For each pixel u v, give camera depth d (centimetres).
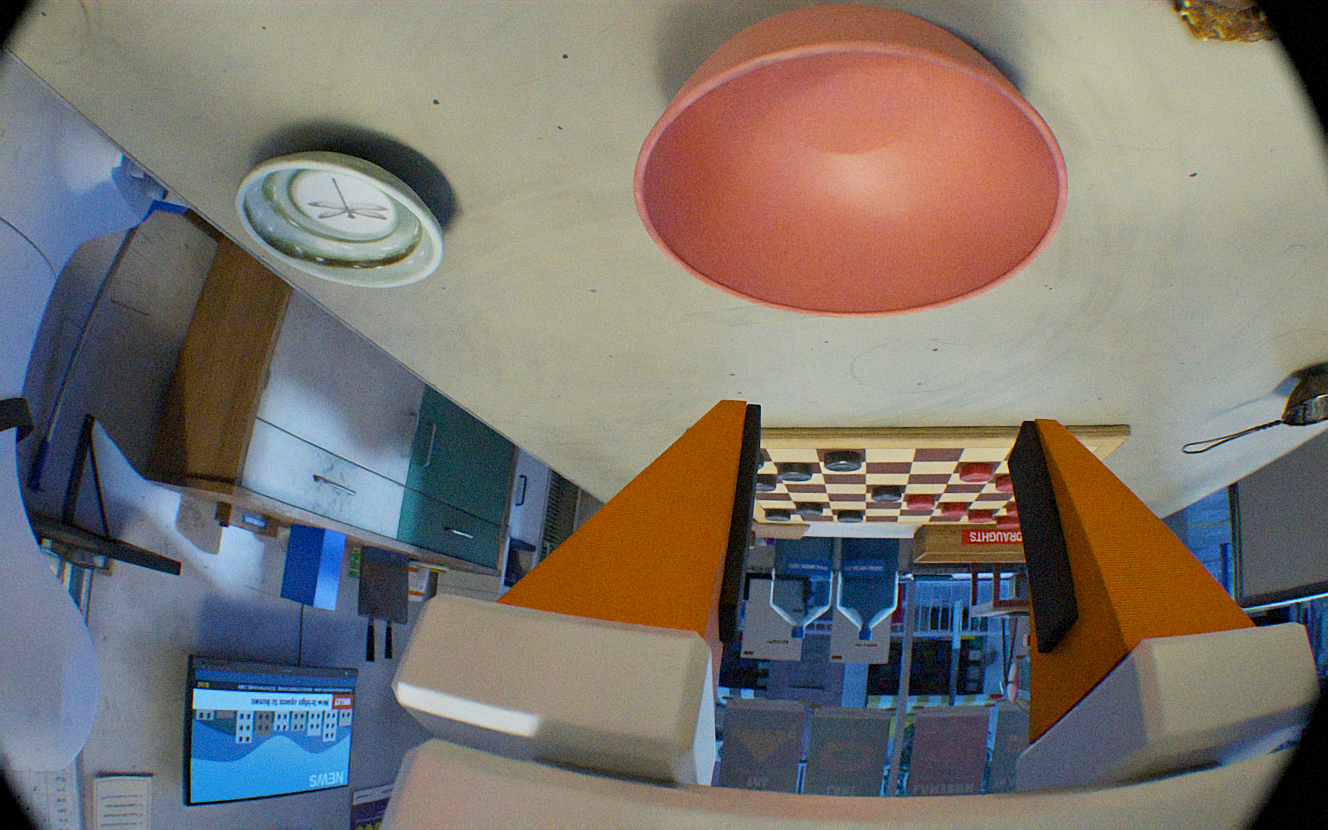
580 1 15.8
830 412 45.1
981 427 44.1
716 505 7.2
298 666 170.1
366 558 187.8
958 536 76.8
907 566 294.2
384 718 226.7
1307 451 82.4
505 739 5.1
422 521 192.1
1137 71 13.5
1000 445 44.6
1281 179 14.4
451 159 23.2
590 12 16.2
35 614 17.6
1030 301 27.4
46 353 102.8
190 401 135.6
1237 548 100.1
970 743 266.0
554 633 5.4
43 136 17.9
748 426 8.7
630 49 17.5
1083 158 17.8
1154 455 45.6
